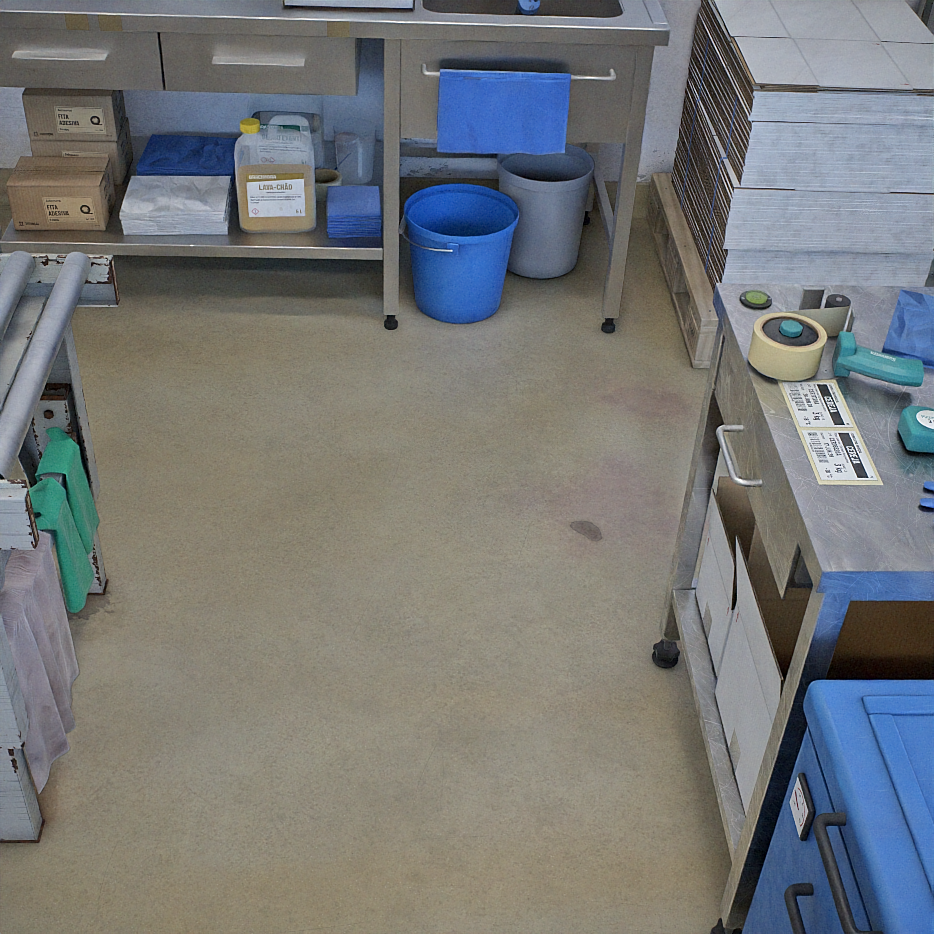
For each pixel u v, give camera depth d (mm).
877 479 1563
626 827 2103
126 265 3455
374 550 2605
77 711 2246
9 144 3616
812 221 2996
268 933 1927
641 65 2848
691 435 2958
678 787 2171
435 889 1998
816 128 2862
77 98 3170
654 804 2142
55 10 2704
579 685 2342
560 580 2559
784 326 1715
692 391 3099
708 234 3240
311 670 2343
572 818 2113
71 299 1930
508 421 2971
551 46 2817
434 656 2383
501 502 2741
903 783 1373
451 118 2859
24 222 3099
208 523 2648
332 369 3108
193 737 2211
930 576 1442
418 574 2555
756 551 1890
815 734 1467
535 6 3019
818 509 1514
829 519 1500
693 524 2170
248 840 2054
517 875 2024
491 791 2149
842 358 1712
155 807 2095
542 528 2680
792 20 3104
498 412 2997
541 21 2776
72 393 2225
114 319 3242
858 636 1999
